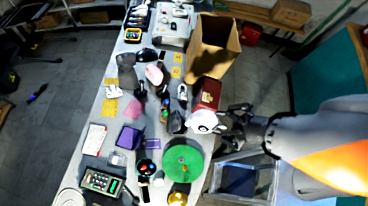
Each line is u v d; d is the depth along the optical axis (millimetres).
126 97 662
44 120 1868
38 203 1756
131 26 652
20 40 2023
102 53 1688
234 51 276
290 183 352
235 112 1050
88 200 675
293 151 124
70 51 1875
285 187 363
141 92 607
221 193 961
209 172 1134
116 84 686
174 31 520
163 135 585
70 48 1883
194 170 515
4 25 1433
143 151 611
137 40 644
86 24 1707
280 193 373
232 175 870
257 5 547
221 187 948
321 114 78
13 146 1993
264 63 859
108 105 691
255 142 211
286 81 748
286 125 132
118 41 704
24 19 1334
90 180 646
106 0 1237
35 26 2094
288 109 762
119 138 647
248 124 215
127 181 623
